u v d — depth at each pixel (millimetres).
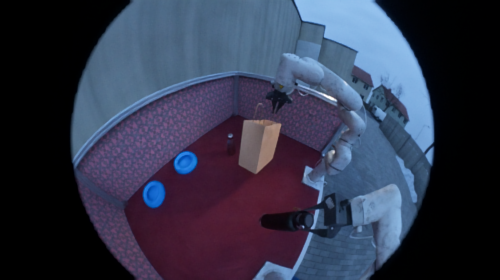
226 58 862
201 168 715
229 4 422
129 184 353
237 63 1030
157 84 456
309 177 705
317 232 156
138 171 432
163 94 448
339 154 407
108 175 187
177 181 595
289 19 1300
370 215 76
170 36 326
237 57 974
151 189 478
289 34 1694
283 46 1769
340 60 2683
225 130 1081
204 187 610
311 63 221
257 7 632
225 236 398
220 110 1068
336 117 695
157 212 382
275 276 184
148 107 410
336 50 2514
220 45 707
